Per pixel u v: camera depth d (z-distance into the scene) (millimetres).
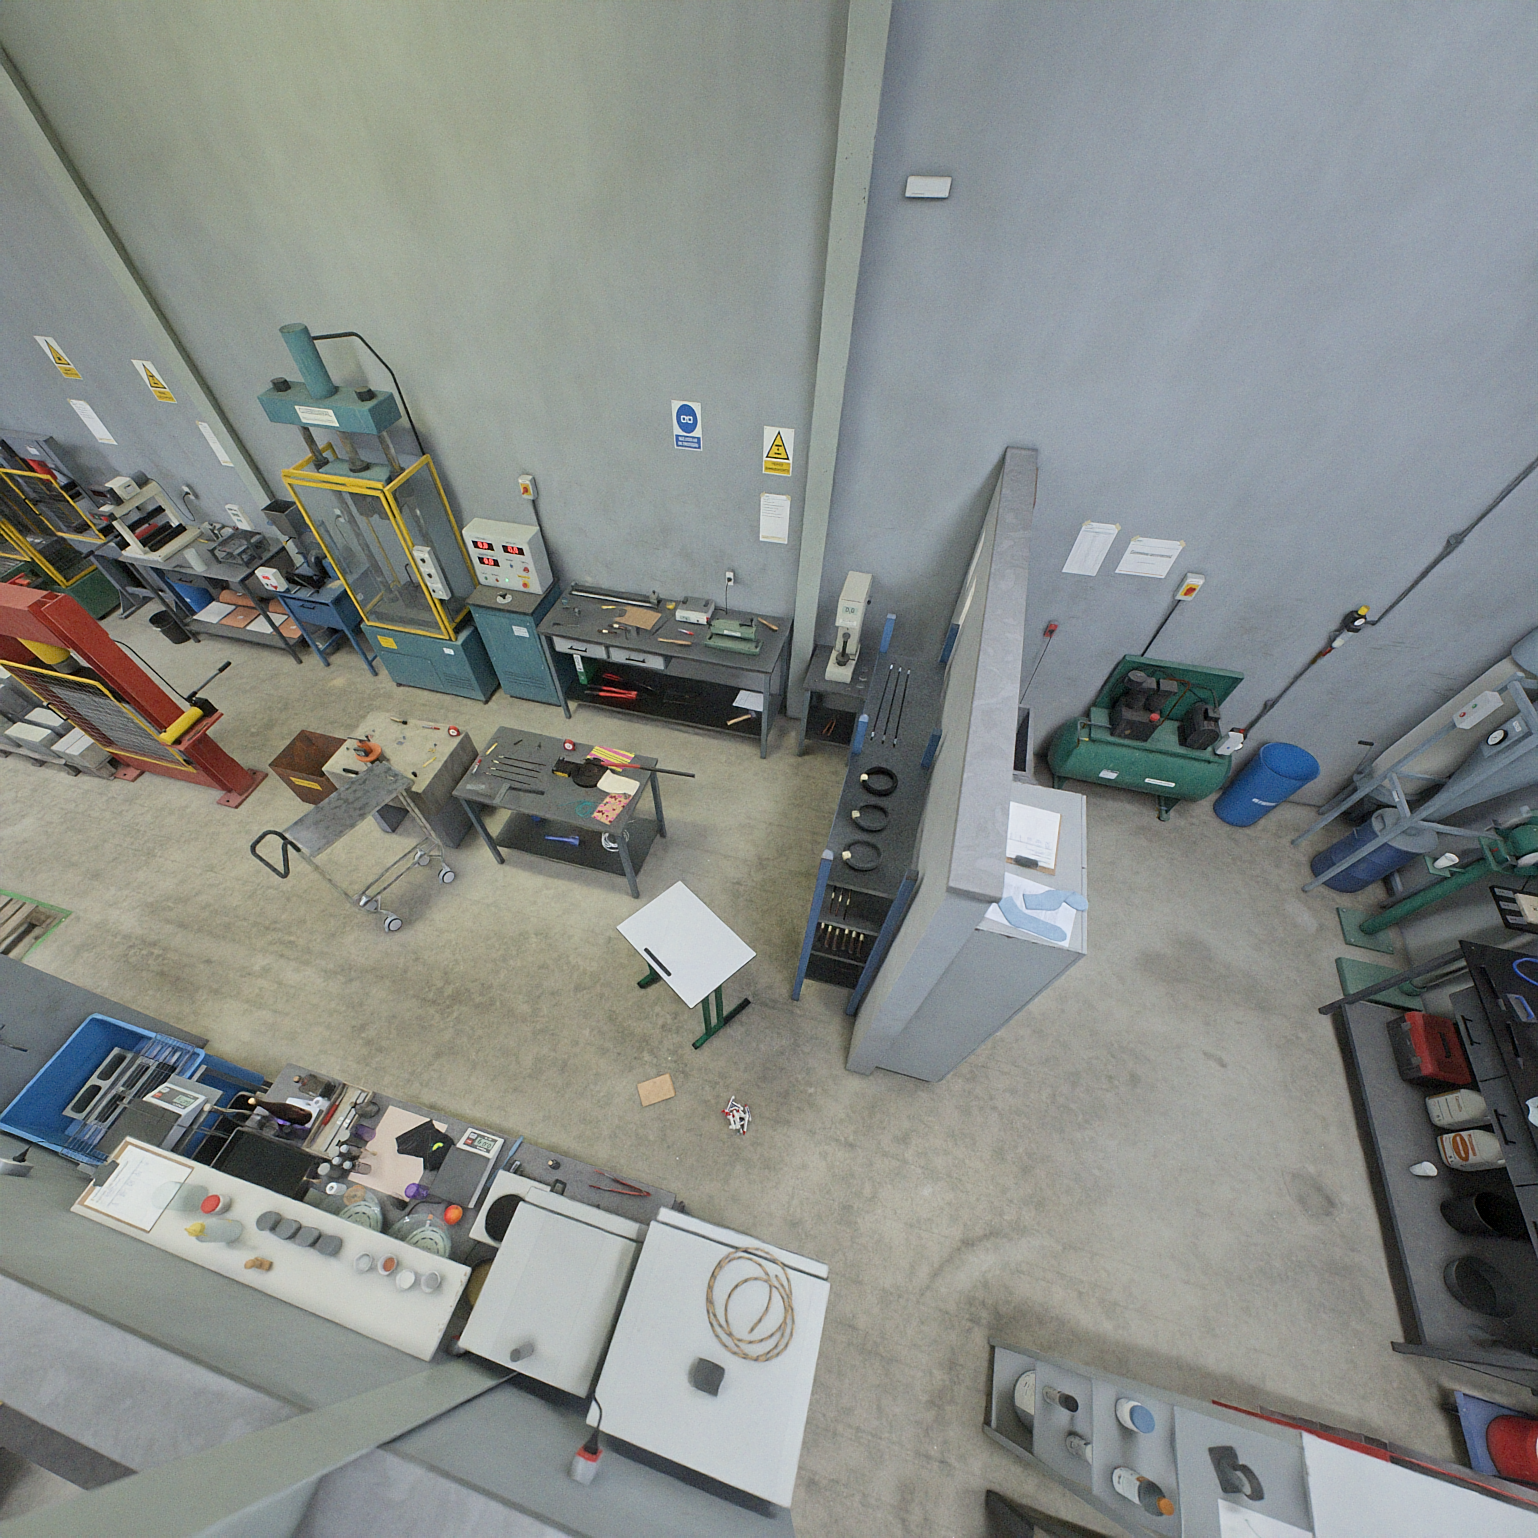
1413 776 3810
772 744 5171
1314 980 3933
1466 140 2240
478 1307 1908
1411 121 2241
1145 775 4319
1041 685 4524
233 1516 859
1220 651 3959
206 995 4047
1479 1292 2885
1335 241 2509
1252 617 3741
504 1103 3631
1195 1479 1629
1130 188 2549
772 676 5178
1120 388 3064
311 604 5221
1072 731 4374
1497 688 3287
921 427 3438
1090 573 3799
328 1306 1901
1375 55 2158
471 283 3498
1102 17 2250
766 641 4489
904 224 2820
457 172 3123
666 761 5092
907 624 4436
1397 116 2241
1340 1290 3053
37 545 5955
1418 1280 2917
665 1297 1759
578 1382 1804
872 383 3339
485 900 4398
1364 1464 1304
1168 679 4025
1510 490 2912
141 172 3522
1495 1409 2696
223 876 4562
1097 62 2330
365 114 3045
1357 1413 2804
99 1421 1227
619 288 3320
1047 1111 3540
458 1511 1145
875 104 2489
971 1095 3597
